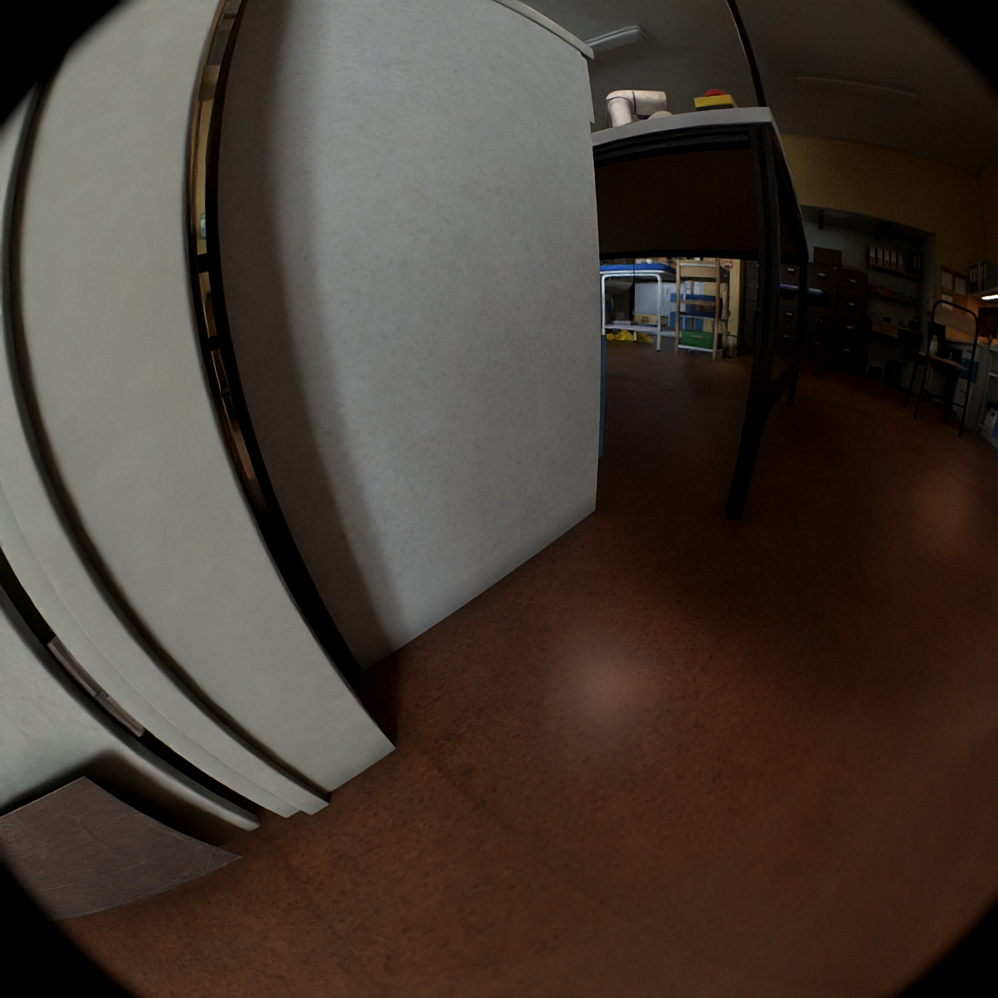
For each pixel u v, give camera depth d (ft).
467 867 0.603
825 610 1.224
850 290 8.422
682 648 1.224
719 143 1.033
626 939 0.376
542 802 0.780
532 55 0.718
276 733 0.601
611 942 0.375
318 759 0.709
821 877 0.336
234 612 0.495
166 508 0.374
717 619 1.320
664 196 2.243
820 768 0.652
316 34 0.284
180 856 0.299
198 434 0.390
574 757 0.903
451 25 0.474
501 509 1.512
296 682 0.624
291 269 0.649
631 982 0.251
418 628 1.362
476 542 1.462
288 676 0.606
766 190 1.036
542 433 1.554
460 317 1.063
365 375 0.907
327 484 0.925
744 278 11.605
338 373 0.848
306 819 0.666
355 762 0.815
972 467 2.333
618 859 0.597
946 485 2.015
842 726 0.744
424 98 0.620
